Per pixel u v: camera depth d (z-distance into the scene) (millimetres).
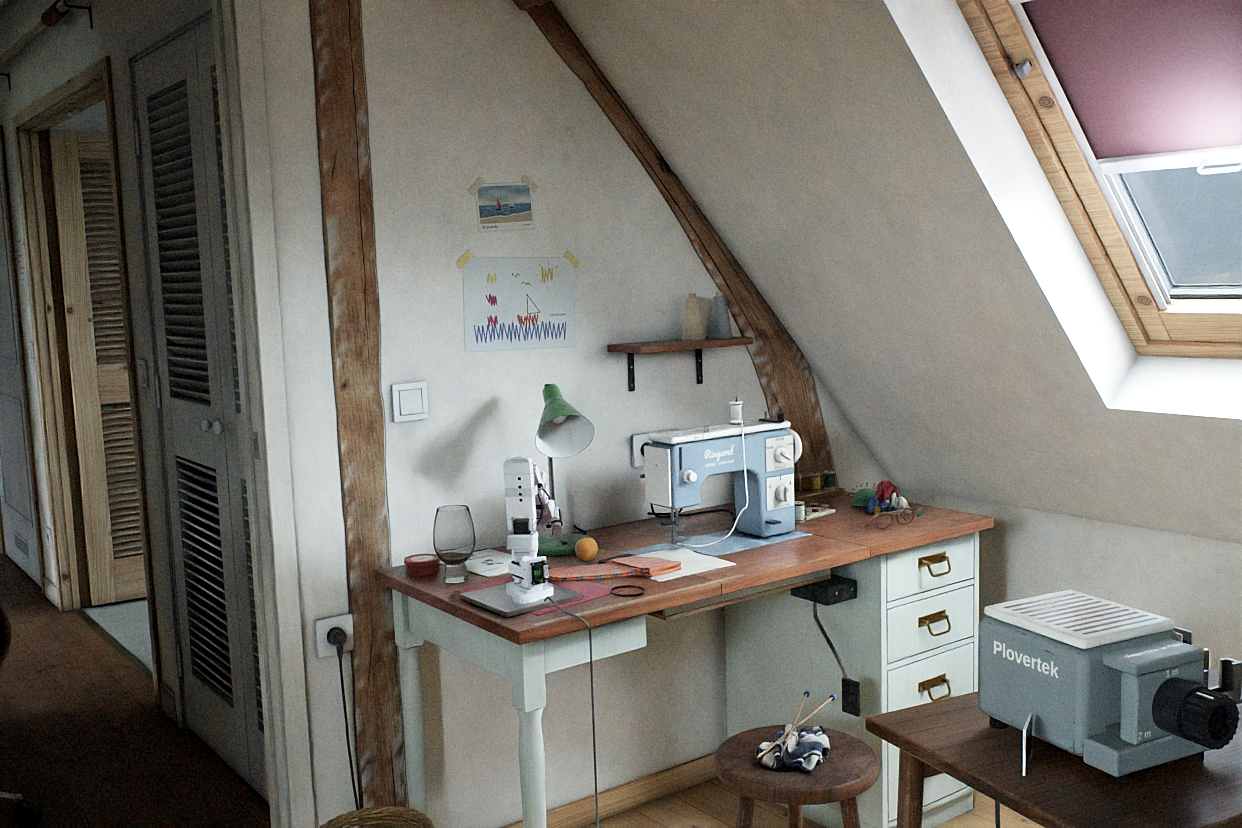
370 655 2576
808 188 2688
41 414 4970
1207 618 2838
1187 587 2870
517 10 2674
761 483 2693
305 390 2448
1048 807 1156
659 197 2955
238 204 2362
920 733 1346
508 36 2666
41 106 4396
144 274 3514
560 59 2752
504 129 2678
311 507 2476
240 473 3035
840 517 2914
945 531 2758
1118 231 2470
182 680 3664
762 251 3005
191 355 3359
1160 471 2724
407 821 2664
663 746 3104
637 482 2984
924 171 2414
